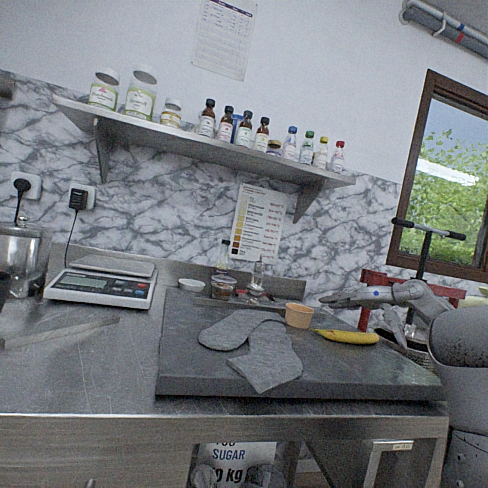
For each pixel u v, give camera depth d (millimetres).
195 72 958
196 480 694
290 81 1047
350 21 1085
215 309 672
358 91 1124
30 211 873
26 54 831
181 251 1006
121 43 892
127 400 336
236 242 1044
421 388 461
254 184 1050
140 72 790
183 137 753
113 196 930
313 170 859
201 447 915
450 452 289
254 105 1022
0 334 430
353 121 1132
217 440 343
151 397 351
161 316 649
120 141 919
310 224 1126
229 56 979
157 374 385
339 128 1119
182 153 928
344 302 633
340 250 1174
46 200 881
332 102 1100
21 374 346
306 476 1243
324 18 1056
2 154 839
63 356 403
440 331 240
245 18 980
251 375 374
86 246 892
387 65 1146
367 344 622
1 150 837
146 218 964
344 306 683
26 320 493
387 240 1231
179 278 973
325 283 1171
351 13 1082
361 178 1165
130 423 313
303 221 1117
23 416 284
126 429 312
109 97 732
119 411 315
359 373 461
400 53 1155
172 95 947
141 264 865
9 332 441
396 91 1169
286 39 1027
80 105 682
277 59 1026
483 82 1282
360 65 1114
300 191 1072
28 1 817
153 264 907
